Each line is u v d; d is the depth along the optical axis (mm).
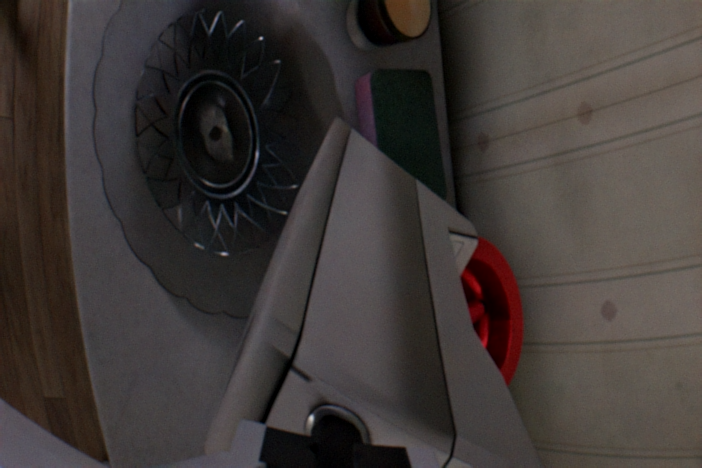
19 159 645
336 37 446
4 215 584
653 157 419
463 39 548
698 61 406
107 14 286
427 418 111
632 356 405
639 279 412
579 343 435
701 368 370
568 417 430
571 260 450
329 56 437
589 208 446
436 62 532
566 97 471
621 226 427
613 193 435
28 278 595
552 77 482
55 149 725
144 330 254
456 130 541
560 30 483
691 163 400
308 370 100
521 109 498
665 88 420
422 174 447
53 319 617
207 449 94
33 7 733
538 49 494
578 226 450
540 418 446
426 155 456
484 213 510
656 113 422
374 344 124
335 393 101
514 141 498
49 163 706
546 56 488
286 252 131
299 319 109
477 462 110
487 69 526
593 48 461
